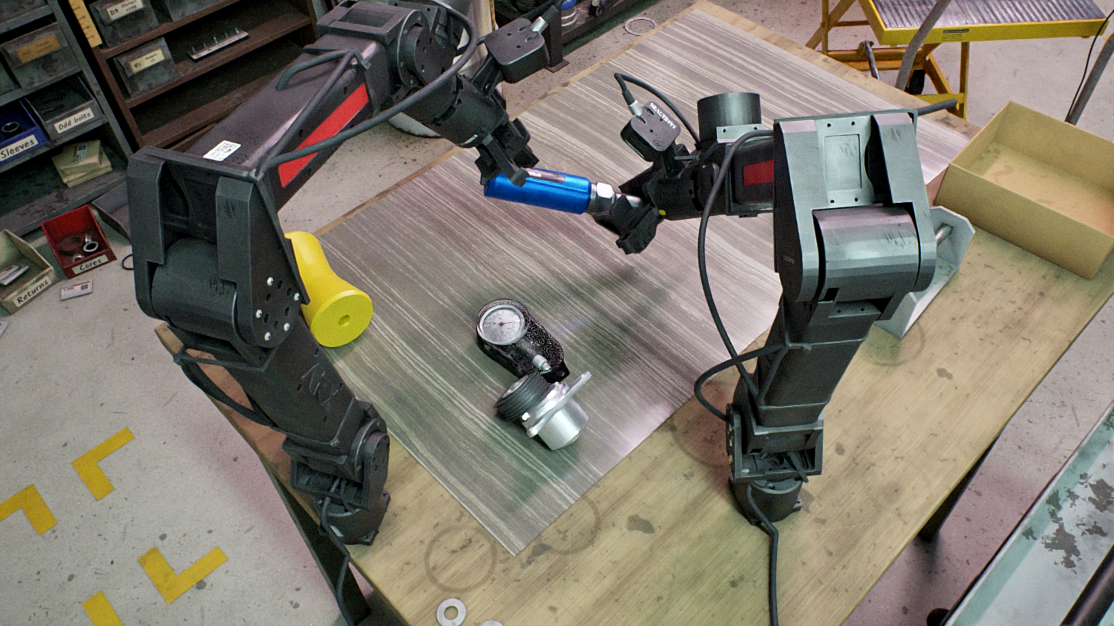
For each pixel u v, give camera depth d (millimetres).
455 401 948
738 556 824
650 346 990
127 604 1692
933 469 878
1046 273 1046
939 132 1222
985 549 1713
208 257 551
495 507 864
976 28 1784
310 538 1379
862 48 2514
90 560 1754
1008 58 2784
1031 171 1161
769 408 716
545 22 796
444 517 860
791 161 560
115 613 1679
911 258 547
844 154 582
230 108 2539
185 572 1730
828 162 582
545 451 904
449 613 797
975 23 1784
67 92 2359
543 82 2774
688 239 1100
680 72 1335
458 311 1033
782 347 632
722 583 807
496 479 884
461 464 897
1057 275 1043
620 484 878
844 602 792
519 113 1281
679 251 1086
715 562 821
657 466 890
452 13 724
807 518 847
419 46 688
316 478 817
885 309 581
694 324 1009
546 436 875
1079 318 999
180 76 2384
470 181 1184
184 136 2648
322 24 664
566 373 940
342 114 623
